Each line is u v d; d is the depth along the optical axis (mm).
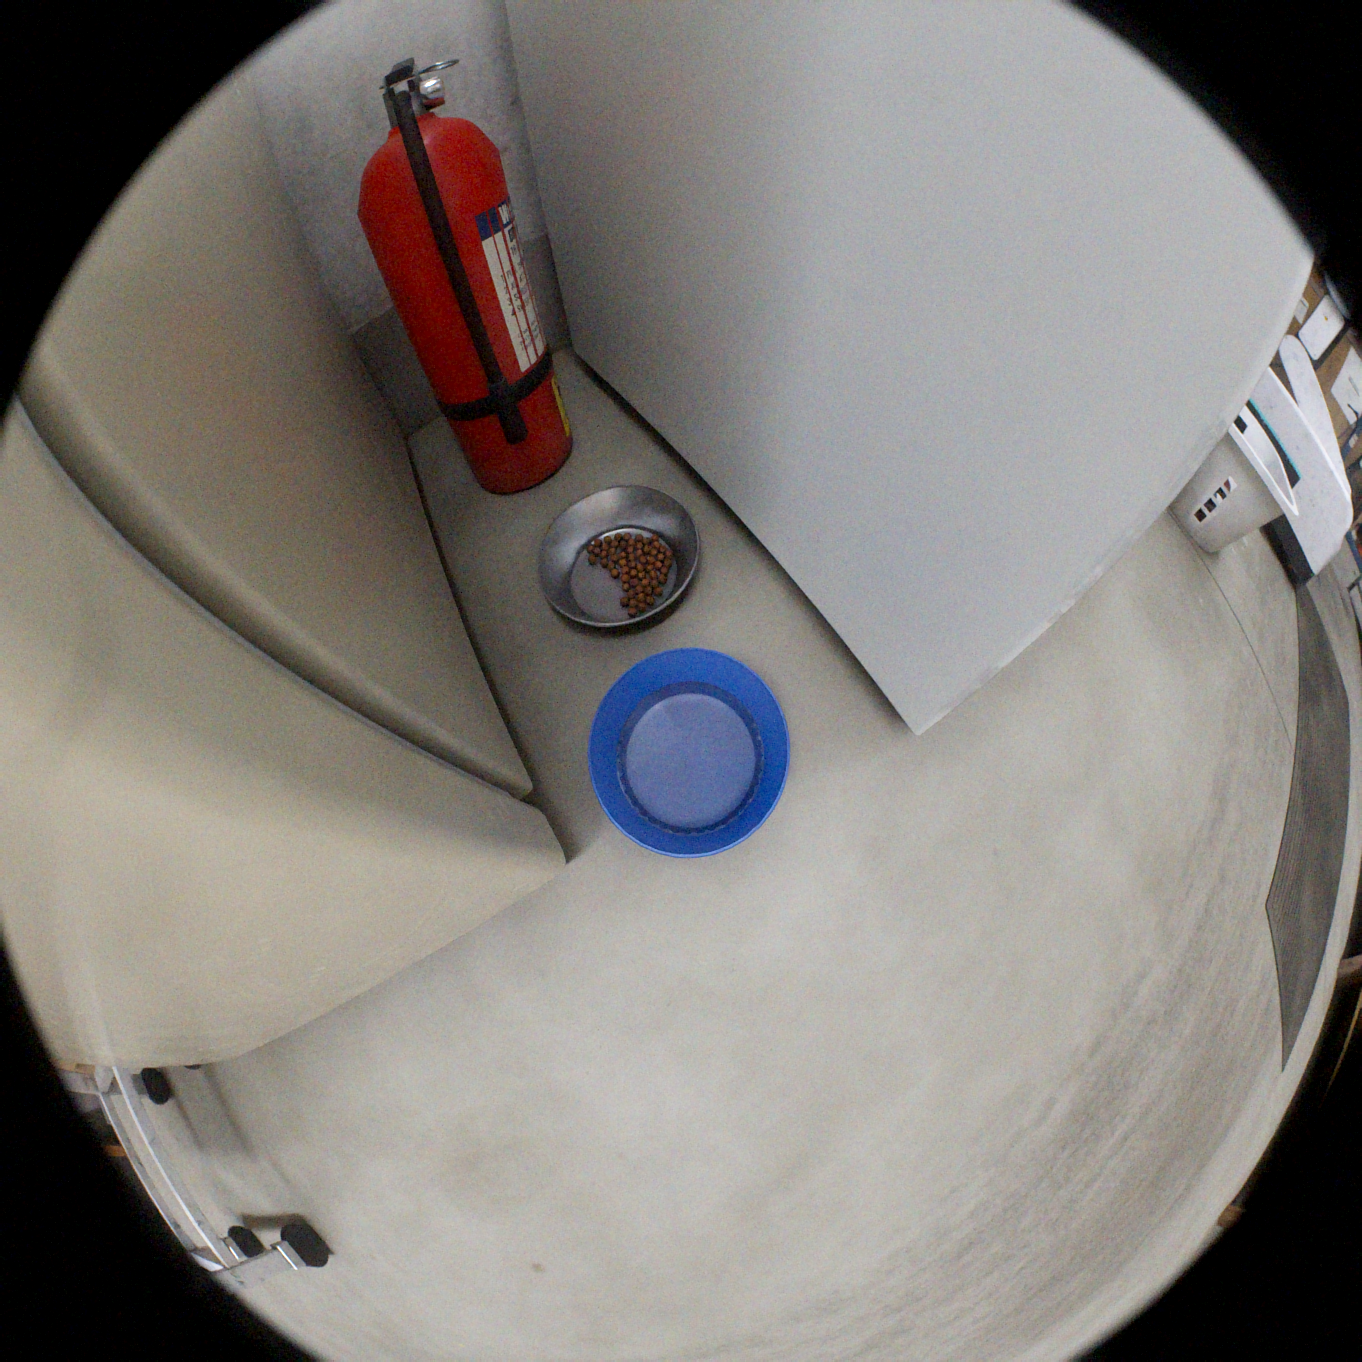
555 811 368
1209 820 314
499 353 339
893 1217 214
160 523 53
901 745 378
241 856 72
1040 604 179
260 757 74
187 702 54
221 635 73
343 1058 273
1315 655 370
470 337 309
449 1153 246
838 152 113
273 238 131
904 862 342
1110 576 440
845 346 198
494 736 304
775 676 404
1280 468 272
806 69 81
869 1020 297
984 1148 231
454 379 342
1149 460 95
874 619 319
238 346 96
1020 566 180
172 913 59
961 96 53
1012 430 146
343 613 154
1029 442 142
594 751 346
